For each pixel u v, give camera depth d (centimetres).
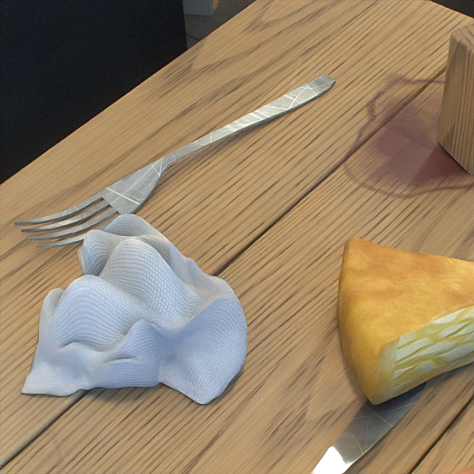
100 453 43.1
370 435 42.5
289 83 59.2
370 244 45.4
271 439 43.1
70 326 43.7
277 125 56.7
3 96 115.3
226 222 51.8
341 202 52.4
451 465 41.8
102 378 43.5
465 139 51.9
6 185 54.5
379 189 52.9
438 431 43.0
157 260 42.8
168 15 131.2
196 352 44.3
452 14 62.9
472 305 42.4
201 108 58.0
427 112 56.9
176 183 54.0
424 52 60.5
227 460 42.5
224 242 50.9
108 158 55.6
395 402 43.8
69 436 43.7
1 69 113.2
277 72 59.9
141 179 53.4
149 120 57.6
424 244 50.2
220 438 43.3
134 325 42.3
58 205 53.3
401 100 57.6
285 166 54.4
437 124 56.1
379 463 42.1
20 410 44.7
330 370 45.4
